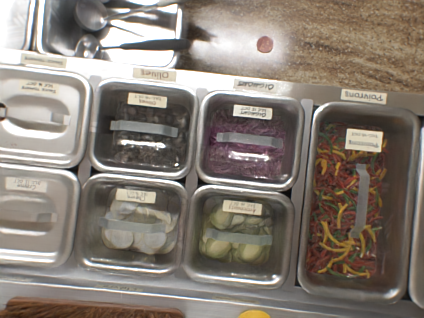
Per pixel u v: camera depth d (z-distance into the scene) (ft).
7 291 2.109
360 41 3.021
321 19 3.026
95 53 2.836
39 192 2.229
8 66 2.223
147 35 3.015
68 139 2.239
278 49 3.018
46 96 2.247
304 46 3.019
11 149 2.236
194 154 2.234
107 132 2.374
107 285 2.178
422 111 2.297
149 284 2.260
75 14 2.835
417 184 2.223
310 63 3.014
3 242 2.219
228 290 2.260
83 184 2.227
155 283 2.260
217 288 2.260
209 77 2.302
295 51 3.017
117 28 3.017
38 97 2.249
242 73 3.011
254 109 2.246
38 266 2.194
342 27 3.024
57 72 2.223
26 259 2.189
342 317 2.107
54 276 2.261
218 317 2.106
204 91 2.247
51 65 2.301
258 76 3.010
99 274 2.262
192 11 3.026
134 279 2.261
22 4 2.949
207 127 2.294
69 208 2.205
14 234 2.221
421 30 3.024
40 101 2.255
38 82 2.248
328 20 3.026
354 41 3.021
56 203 2.227
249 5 3.029
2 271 2.262
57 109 2.258
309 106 2.245
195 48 3.017
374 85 3.009
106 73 2.301
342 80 3.010
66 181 2.216
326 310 2.169
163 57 3.010
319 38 3.021
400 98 2.299
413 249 2.203
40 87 2.247
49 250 2.218
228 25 3.023
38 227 2.235
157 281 2.261
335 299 2.260
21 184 2.229
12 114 2.164
